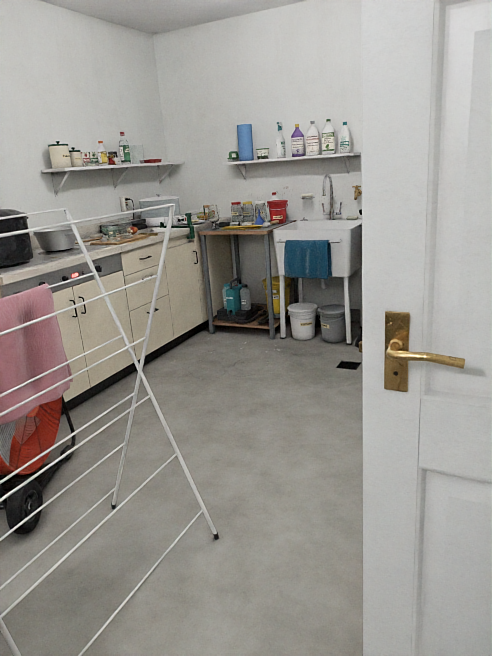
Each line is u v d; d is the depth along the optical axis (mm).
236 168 4370
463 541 964
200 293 4190
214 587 1705
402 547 1025
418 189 807
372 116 806
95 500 2207
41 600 1706
